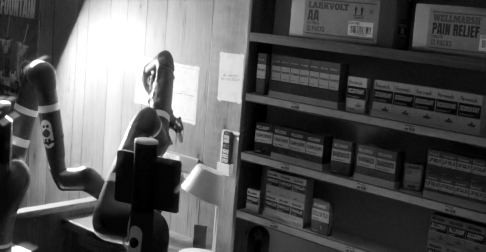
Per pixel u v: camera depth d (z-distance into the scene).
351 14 2.728
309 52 3.028
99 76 3.906
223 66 3.341
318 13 2.818
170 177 2.485
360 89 2.720
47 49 4.190
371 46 2.682
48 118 3.073
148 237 2.497
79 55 4.007
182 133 3.530
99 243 3.468
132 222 2.492
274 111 3.156
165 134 2.972
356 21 2.716
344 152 2.784
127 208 2.592
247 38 3.031
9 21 4.417
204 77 3.422
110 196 2.647
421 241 2.742
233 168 3.286
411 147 2.752
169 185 2.488
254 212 3.071
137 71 3.710
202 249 3.297
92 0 3.916
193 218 3.507
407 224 2.776
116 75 3.818
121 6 3.771
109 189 2.666
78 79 4.021
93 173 3.105
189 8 3.465
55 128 3.091
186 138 3.514
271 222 2.991
